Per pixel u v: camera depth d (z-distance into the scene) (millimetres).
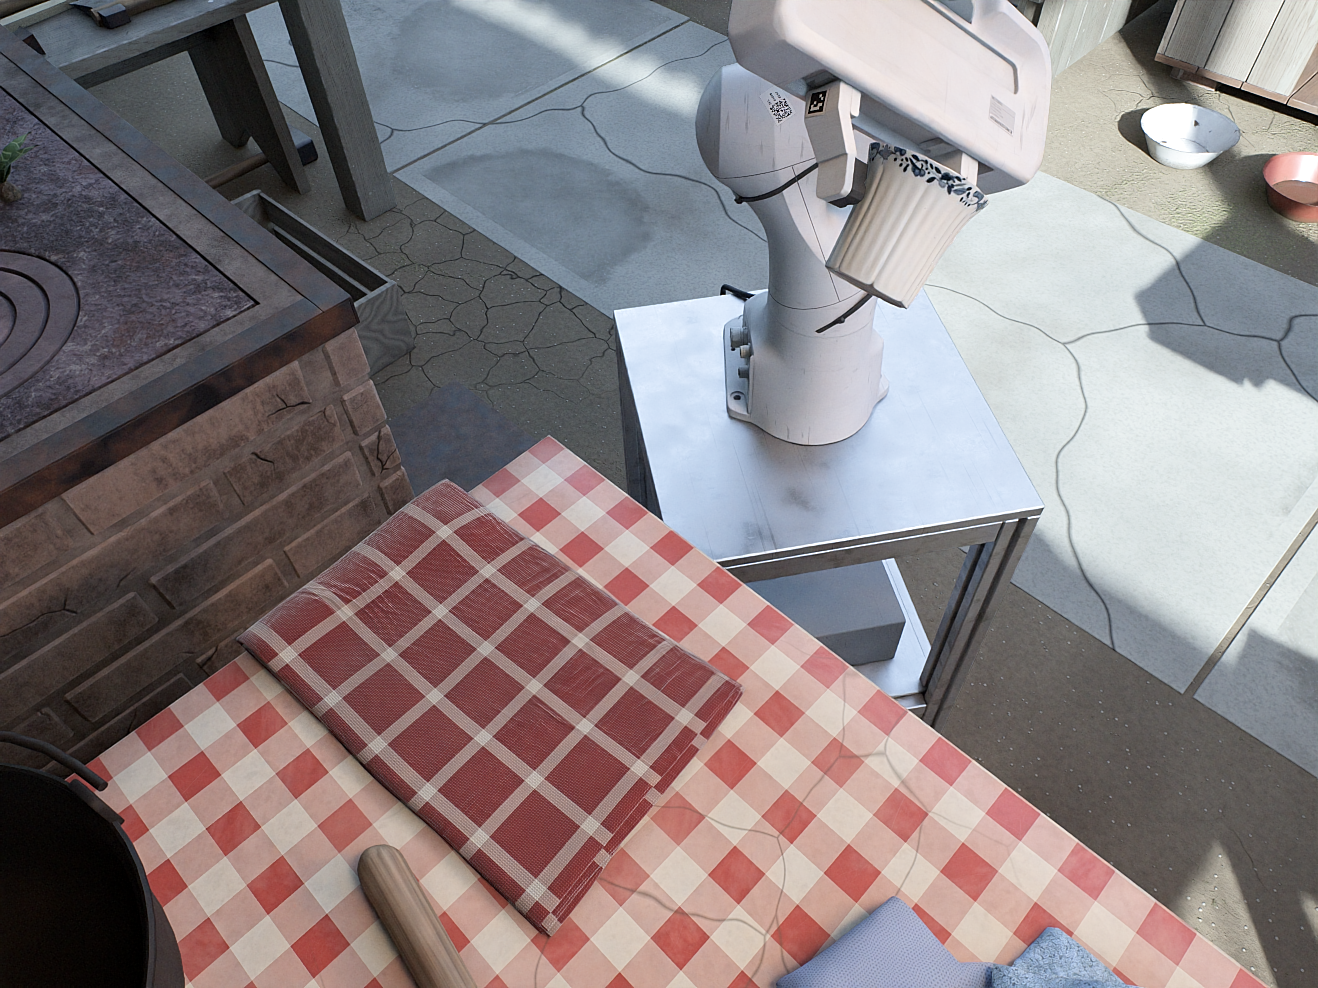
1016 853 598
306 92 2663
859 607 1296
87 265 1036
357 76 2070
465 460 1807
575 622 701
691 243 2207
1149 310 2025
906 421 1070
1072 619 1562
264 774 641
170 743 656
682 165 2406
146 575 1012
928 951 549
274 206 2060
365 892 579
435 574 730
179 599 1056
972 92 481
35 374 935
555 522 767
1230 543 1649
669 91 2629
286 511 1100
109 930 549
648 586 727
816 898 583
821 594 1310
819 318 933
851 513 991
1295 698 1469
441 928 560
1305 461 1759
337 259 1994
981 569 1076
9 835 531
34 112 1236
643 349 1153
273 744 654
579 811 611
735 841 605
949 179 425
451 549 739
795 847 602
